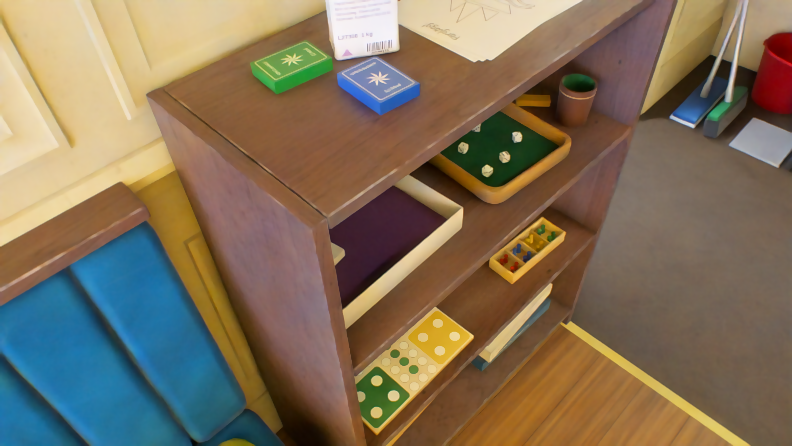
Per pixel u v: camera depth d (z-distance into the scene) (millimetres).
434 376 1199
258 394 1427
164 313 881
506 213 1055
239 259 890
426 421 1490
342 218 627
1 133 692
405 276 959
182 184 896
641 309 1808
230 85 782
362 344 877
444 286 946
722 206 2101
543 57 805
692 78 2666
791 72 2304
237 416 1117
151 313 864
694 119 2400
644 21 1071
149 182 857
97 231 761
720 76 2671
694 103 2476
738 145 2314
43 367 775
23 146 716
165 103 759
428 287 946
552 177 1116
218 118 732
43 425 812
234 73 802
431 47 832
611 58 1164
